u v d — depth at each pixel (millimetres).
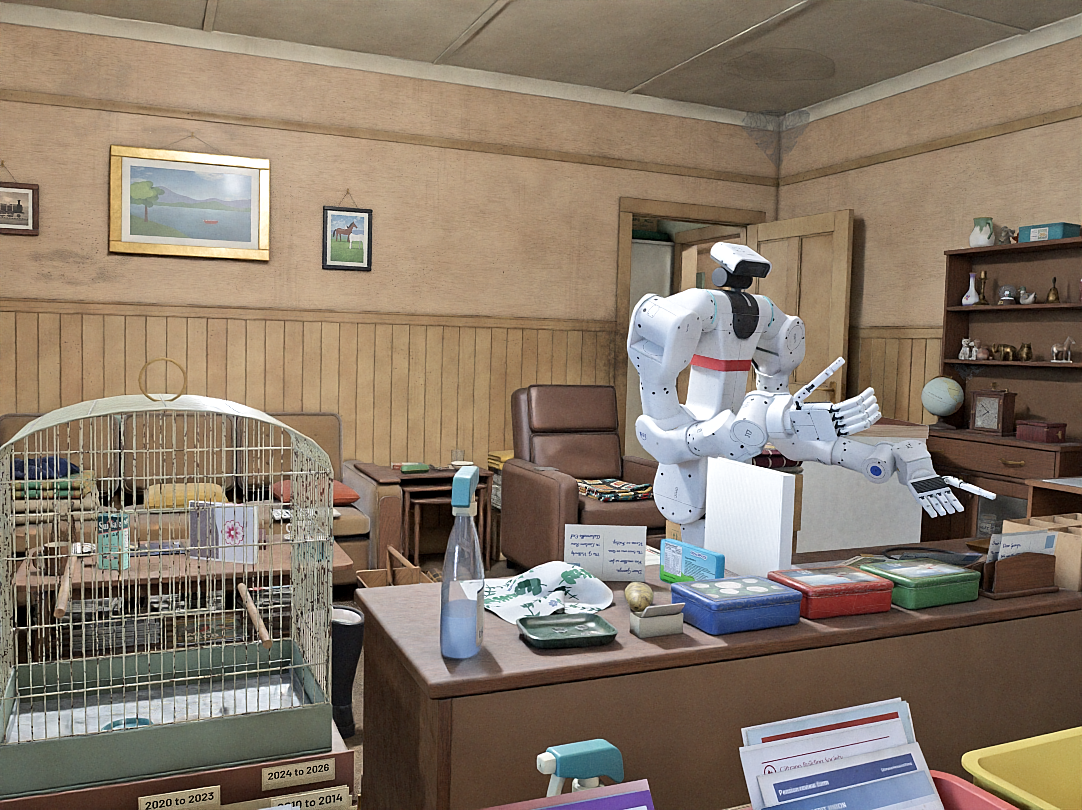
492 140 5133
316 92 4733
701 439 1952
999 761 991
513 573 4735
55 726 1154
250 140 4621
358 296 4897
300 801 800
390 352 4976
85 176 4334
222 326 4621
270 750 1102
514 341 5259
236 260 4637
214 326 4606
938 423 4290
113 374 4435
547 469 4408
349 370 4894
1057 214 4063
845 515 3807
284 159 4694
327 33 4455
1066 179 4020
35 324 4284
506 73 5052
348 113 4806
